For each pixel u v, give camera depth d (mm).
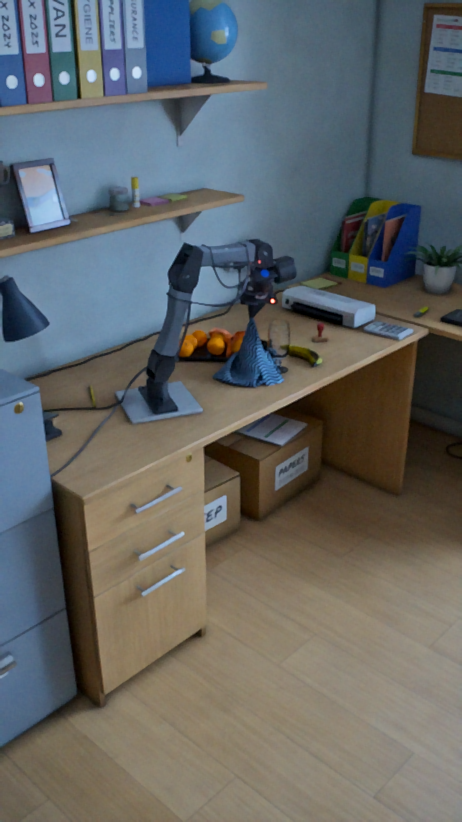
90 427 2296
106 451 2171
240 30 2847
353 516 3204
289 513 3225
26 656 2127
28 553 2021
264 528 3133
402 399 3159
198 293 3109
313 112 3273
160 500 2136
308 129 3283
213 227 3057
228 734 2235
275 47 3000
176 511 2265
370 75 3472
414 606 2716
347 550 3002
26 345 2598
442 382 3773
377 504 3280
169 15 2360
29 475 1947
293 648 2540
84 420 2335
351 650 2530
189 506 2301
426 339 3756
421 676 2427
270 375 2559
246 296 2474
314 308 3098
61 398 2468
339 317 3007
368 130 3583
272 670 2455
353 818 1993
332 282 3479
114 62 2162
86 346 2783
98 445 2201
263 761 2152
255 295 2455
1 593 1996
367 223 3412
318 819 1992
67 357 2736
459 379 3703
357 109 3479
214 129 2905
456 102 3259
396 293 3368
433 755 2164
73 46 2076
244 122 3004
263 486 3125
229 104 2920
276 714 2299
